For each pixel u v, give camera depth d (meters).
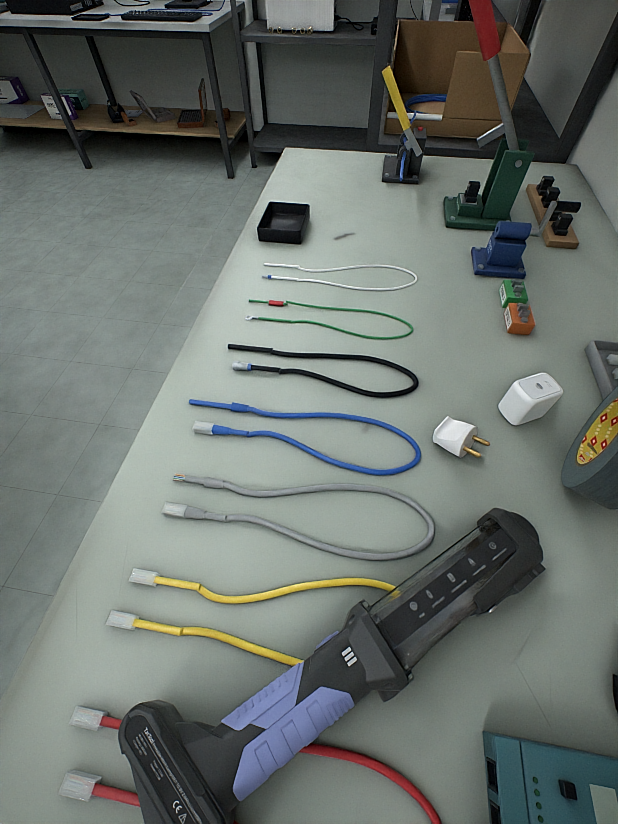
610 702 0.283
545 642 0.306
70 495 1.278
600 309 0.549
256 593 0.328
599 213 0.712
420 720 0.277
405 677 0.256
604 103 0.773
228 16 2.232
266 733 0.239
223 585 0.332
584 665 0.297
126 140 3.123
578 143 0.856
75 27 2.109
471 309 0.550
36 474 1.325
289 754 0.237
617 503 0.316
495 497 0.379
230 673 0.295
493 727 0.275
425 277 0.596
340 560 0.344
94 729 0.275
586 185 0.780
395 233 0.674
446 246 0.648
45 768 0.263
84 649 0.305
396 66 1.087
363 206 0.732
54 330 1.764
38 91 3.044
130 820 0.248
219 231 2.273
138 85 2.901
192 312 1.834
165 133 2.660
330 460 0.399
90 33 2.158
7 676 0.983
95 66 2.846
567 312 0.545
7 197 2.544
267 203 0.742
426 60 1.066
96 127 2.709
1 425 1.449
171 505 0.376
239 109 2.925
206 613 0.319
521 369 0.481
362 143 2.707
